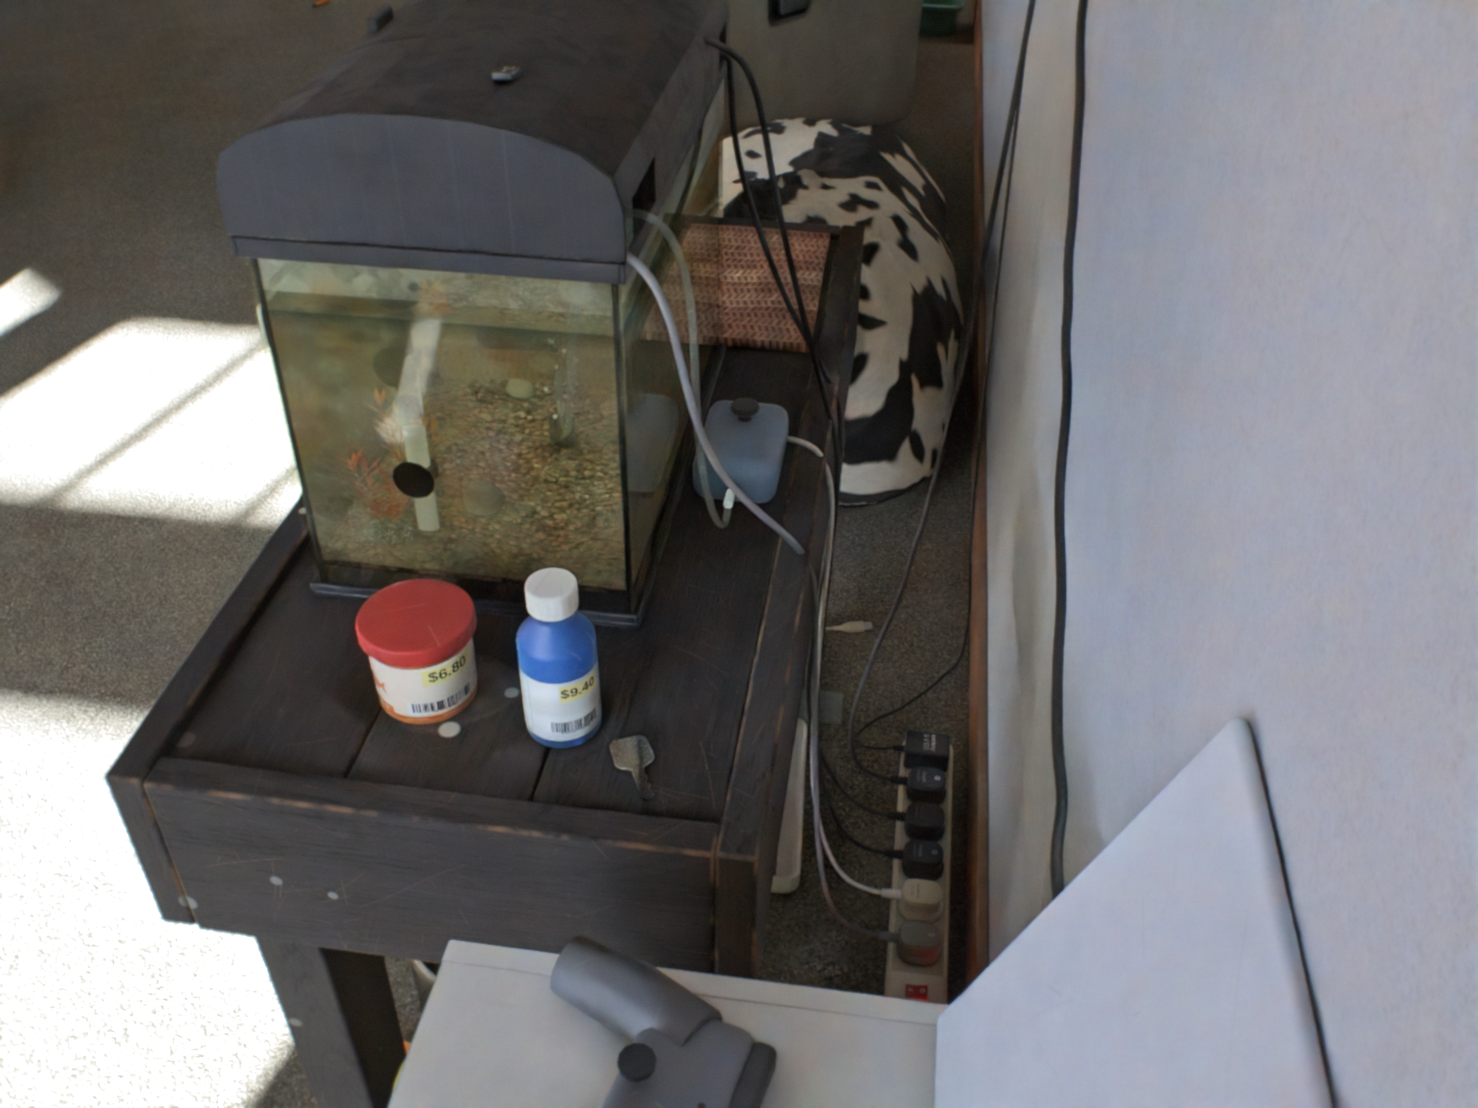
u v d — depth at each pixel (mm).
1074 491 975
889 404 1794
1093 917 499
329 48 3681
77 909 1373
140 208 2798
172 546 1867
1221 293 575
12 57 3614
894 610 1387
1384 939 332
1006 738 1278
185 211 2787
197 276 2543
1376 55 400
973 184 2947
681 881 739
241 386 2217
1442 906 301
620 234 706
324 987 943
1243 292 537
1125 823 672
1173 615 610
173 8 3993
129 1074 1225
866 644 1720
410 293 770
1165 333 691
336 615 886
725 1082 544
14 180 2918
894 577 1831
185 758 781
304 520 956
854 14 2871
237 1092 1214
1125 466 772
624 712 816
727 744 796
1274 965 387
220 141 3110
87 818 1470
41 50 3663
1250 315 523
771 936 1360
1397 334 364
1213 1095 388
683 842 728
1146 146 801
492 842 742
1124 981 460
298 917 813
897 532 1914
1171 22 754
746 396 1116
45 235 2688
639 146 741
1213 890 432
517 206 705
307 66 3555
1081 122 816
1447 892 299
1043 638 1072
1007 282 1830
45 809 1480
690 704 823
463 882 768
